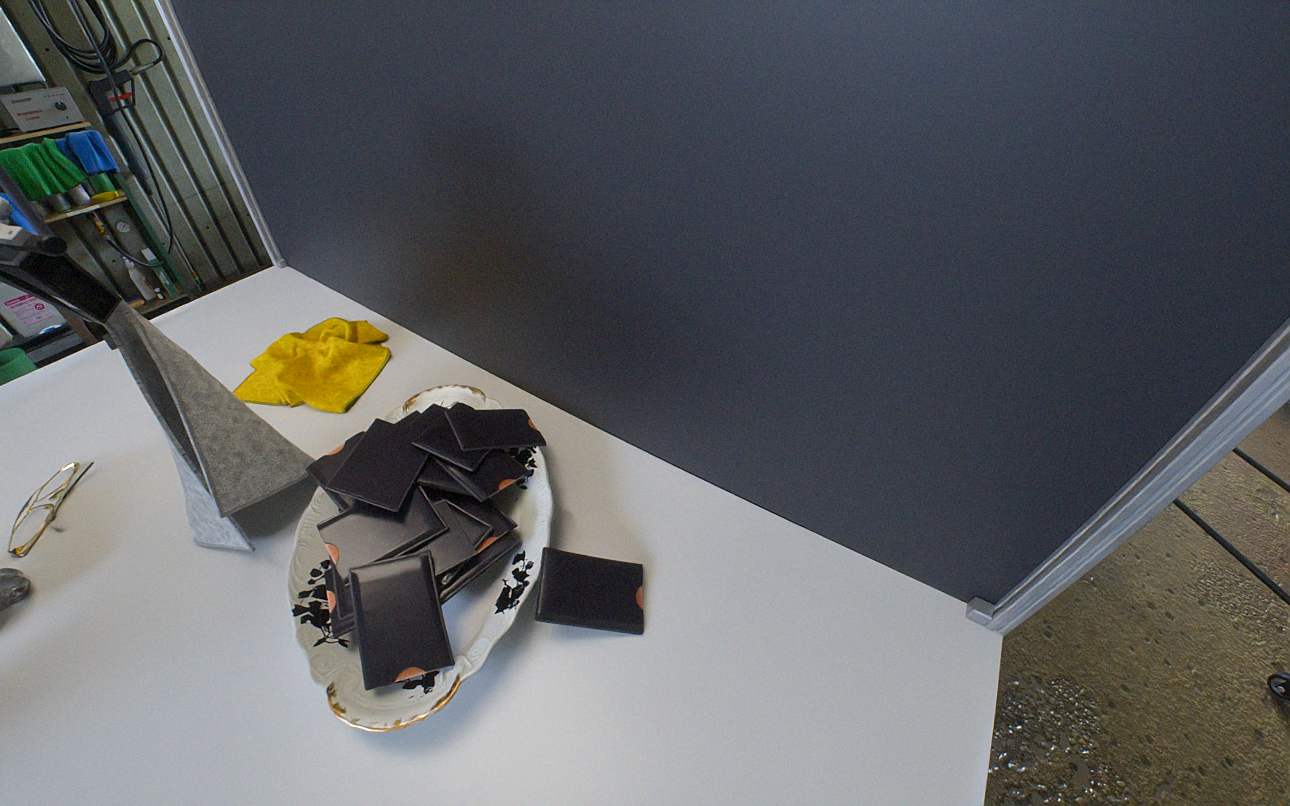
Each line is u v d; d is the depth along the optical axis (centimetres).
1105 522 28.8
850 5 23.4
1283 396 19.5
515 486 51.1
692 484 54.6
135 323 33.6
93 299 30.5
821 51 25.6
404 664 34.1
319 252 84.1
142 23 173.9
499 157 45.0
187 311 84.3
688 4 28.0
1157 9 16.7
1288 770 75.8
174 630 38.5
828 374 38.2
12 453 54.3
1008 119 22.3
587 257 46.1
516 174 45.0
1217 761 78.6
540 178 43.6
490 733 34.4
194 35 67.6
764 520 50.8
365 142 56.2
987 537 37.3
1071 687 92.8
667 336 46.0
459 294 62.9
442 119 46.3
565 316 52.9
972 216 26.0
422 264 64.2
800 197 31.6
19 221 143.6
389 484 42.0
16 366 144.7
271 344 69.3
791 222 33.0
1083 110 20.2
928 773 31.7
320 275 90.1
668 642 40.6
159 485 51.5
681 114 32.8
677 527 50.2
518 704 36.2
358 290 82.4
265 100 65.3
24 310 165.1
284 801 29.6
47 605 39.0
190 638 38.1
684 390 48.8
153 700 33.8
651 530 49.9
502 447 50.5
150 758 30.6
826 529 48.3
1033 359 28.1
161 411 37.9
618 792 31.5
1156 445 26.0
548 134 40.2
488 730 34.5
